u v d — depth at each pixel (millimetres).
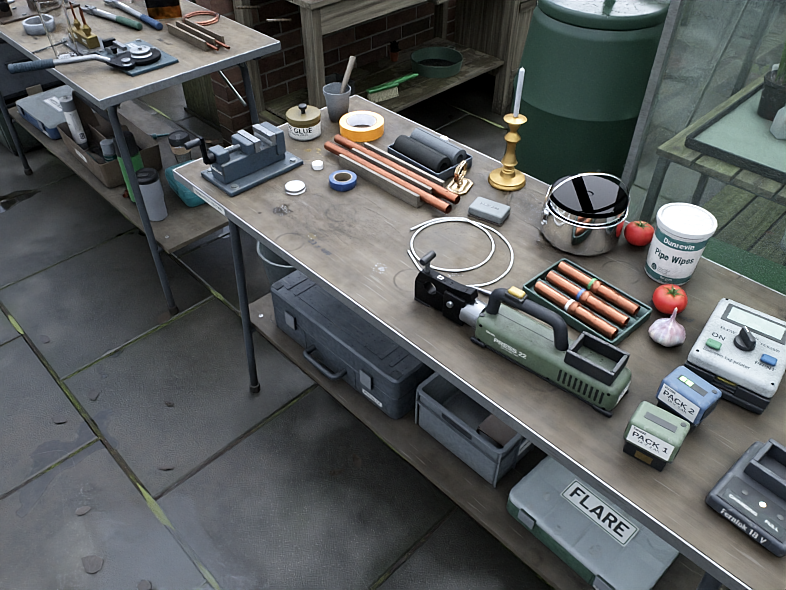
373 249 1315
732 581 816
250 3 2765
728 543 846
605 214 1227
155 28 2089
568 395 1031
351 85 2752
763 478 869
